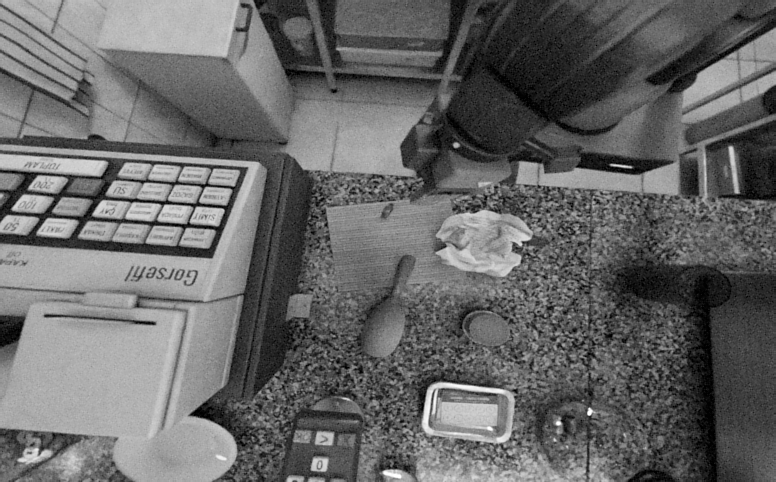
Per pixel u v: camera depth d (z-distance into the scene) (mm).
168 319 209
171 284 242
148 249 255
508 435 374
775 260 428
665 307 418
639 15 91
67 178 287
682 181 1435
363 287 417
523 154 529
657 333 413
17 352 206
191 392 232
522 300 419
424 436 392
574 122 472
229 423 394
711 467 387
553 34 105
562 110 128
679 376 404
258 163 304
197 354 234
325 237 432
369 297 419
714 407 384
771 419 330
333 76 1372
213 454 380
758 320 351
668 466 387
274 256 316
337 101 1496
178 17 801
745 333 362
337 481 250
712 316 399
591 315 417
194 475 369
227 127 1249
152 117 1066
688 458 389
